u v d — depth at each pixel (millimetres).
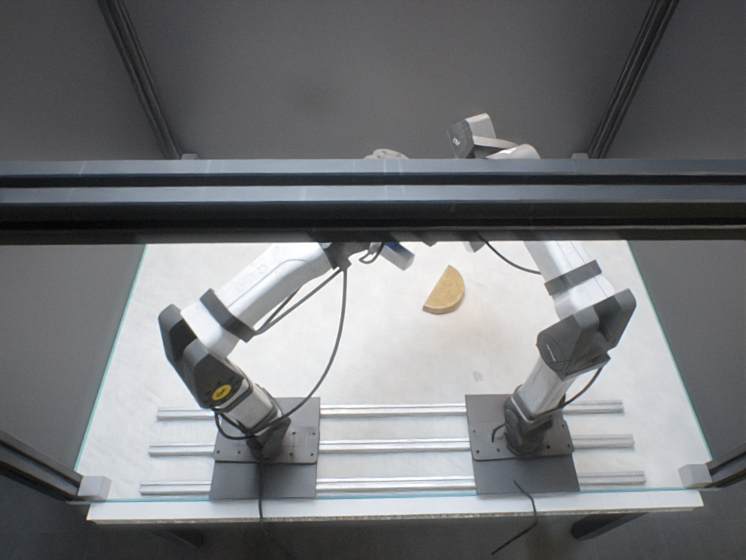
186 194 305
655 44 1167
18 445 755
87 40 1024
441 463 986
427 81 1280
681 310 1097
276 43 1188
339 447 980
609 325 646
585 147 1466
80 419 990
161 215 309
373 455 993
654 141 1194
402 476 970
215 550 1527
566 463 963
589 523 1440
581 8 1136
